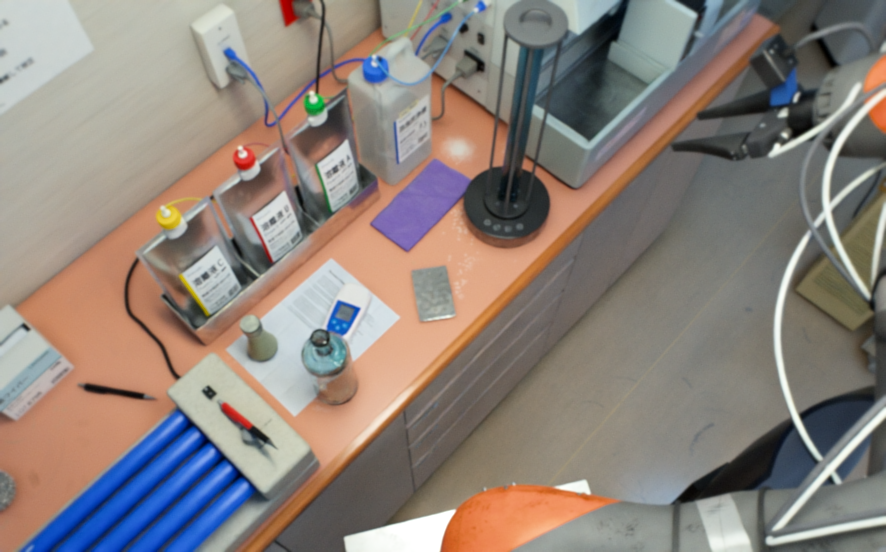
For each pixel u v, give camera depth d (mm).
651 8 1185
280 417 1013
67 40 970
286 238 1177
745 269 2152
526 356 1805
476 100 1389
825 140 721
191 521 1008
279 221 1136
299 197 1267
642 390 1995
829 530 563
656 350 2046
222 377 1036
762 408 1968
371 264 1238
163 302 1213
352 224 1274
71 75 1012
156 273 1028
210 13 1121
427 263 1237
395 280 1224
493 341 1418
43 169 1081
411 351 1167
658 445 1929
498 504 725
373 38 1462
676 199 1979
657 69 1263
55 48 964
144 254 986
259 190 1070
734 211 2240
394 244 1255
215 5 1127
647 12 1197
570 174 1254
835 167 2308
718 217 2231
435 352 1166
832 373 2007
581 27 1042
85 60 1014
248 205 1072
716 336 2061
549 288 1490
